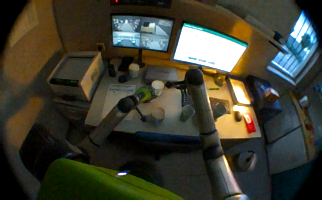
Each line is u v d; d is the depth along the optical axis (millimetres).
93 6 635
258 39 762
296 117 984
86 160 196
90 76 765
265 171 1282
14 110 387
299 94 1210
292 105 1094
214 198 226
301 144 772
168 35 753
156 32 738
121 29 714
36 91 646
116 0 445
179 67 1098
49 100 846
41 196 54
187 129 782
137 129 731
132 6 679
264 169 1305
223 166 317
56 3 500
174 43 946
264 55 880
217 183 263
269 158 1348
